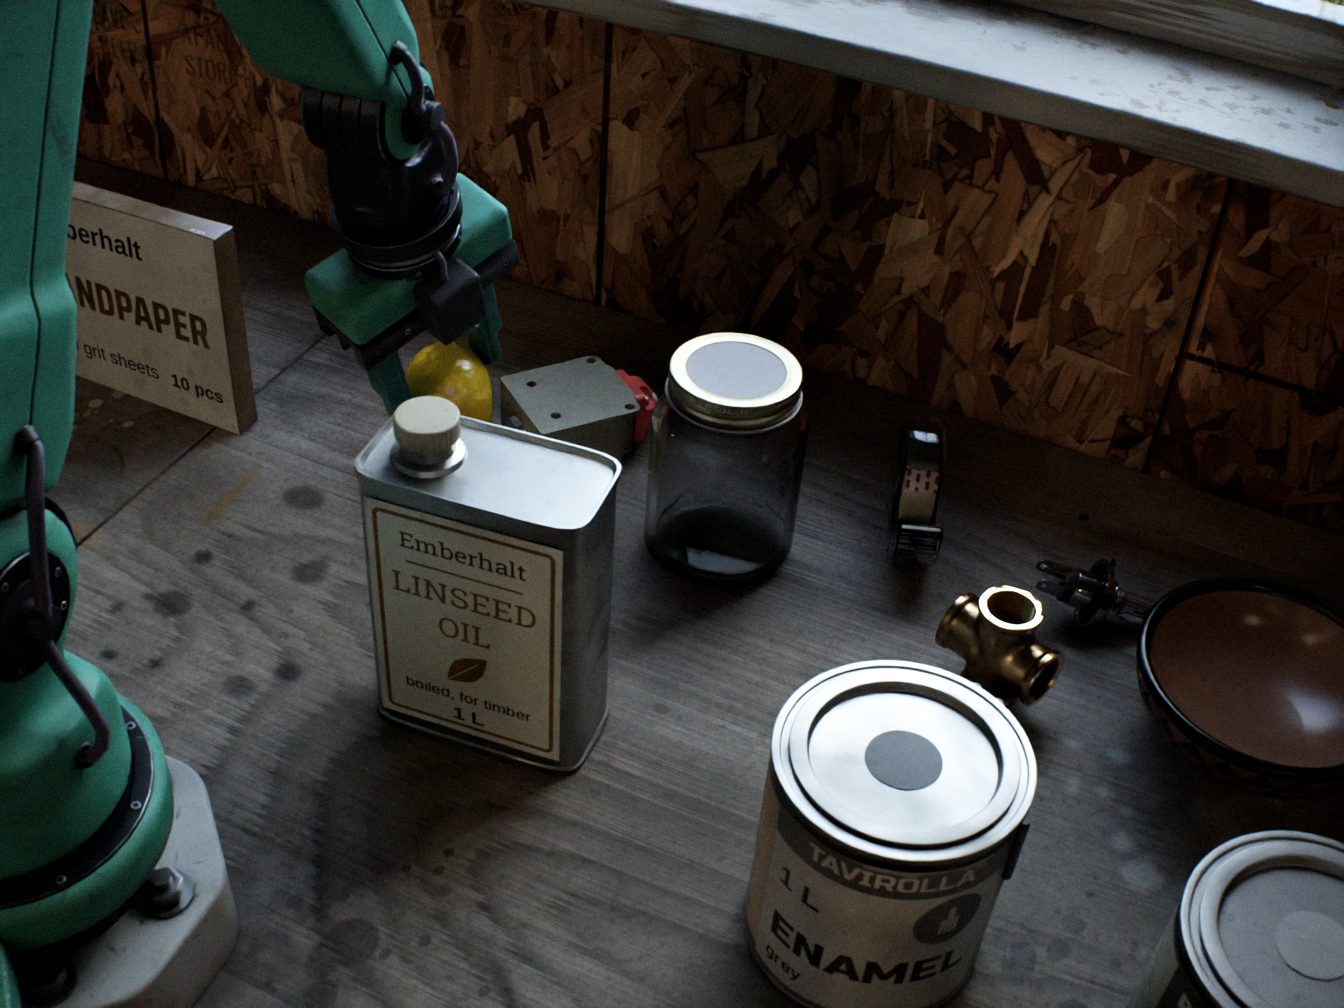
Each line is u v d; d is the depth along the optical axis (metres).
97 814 0.587
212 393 0.962
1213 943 0.558
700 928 0.702
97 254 0.935
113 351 0.983
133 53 1.181
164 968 0.616
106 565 0.871
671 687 0.822
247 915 0.691
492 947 0.687
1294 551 0.941
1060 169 0.909
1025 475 0.987
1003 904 0.720
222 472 0.944
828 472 0.976
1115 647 0.864
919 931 0.619
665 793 0.765
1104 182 0.901
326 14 0.630
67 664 0.545
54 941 0.583
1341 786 0.725
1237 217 0.876
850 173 0.973
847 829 0.599
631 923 0.702
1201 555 0.932
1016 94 0.881
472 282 0.820
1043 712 0.821
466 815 0.747
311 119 0.731
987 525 0.944
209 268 0.897
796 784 0.616
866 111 0.943
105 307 0.961
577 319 1.102
